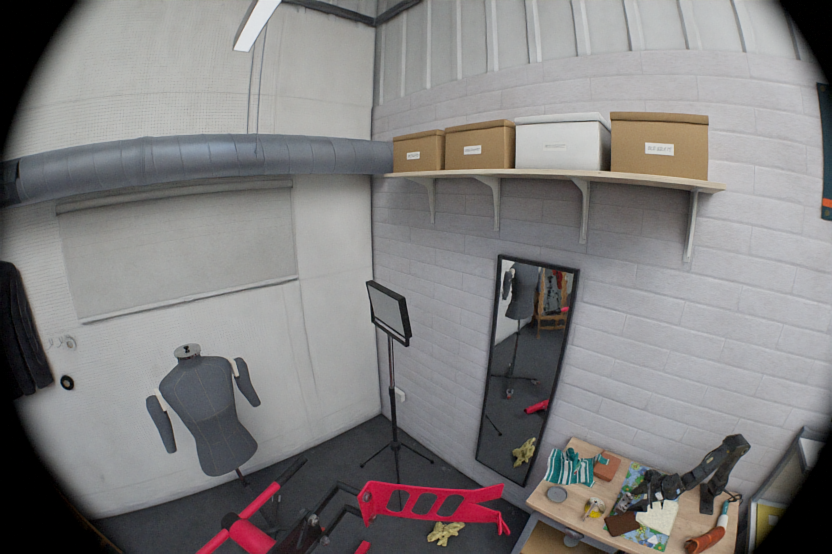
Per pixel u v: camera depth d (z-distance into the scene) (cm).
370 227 224.6
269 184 159.4
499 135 107.8
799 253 52.6
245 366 119.4
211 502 139.3
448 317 183.6
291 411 198.1
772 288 62.1
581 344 124.5
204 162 110.6
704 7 58.1
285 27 143.1
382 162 182.5
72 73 62.1
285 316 187.0
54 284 77.6
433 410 210.5
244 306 165.6
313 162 151.0
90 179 73.0
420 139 138.2
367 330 239.4
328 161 157.1
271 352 182.5
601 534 72.7
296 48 153.0
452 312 180.5
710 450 78.1
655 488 71.3
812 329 48.2
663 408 96.7
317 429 216.9
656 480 72.5
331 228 201.5
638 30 81.6
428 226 183.3
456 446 198.7
